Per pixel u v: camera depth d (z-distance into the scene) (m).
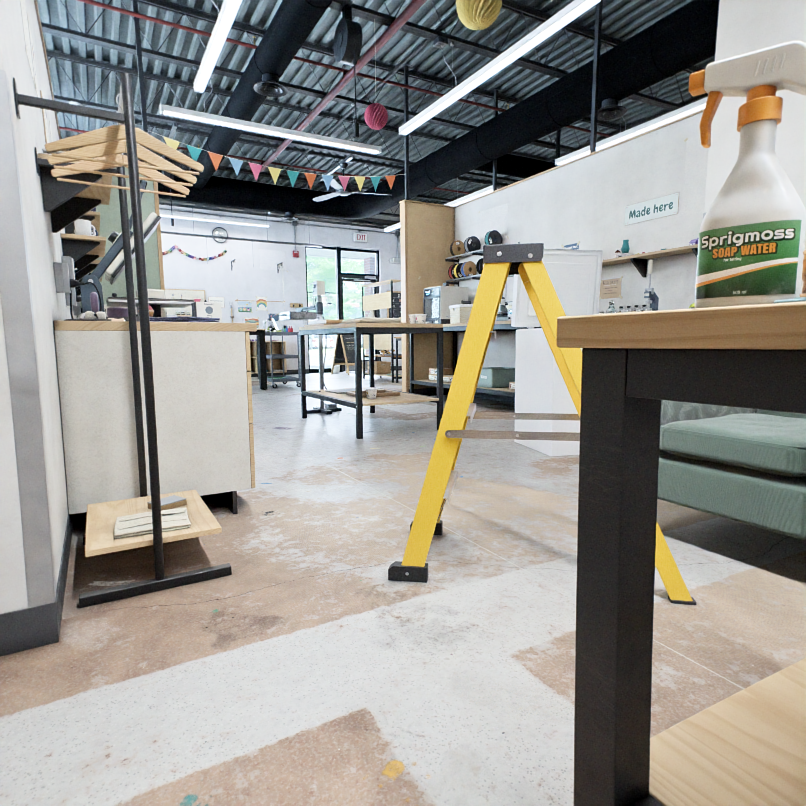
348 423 4.818
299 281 11.832
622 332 0.545
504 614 1.461
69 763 0.977
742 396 0.469
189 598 1.572
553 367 3.344
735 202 0.503
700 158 4.241
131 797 0.902
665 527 2.125
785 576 1.698
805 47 0.473
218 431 2.256
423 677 1.194
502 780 0.922
